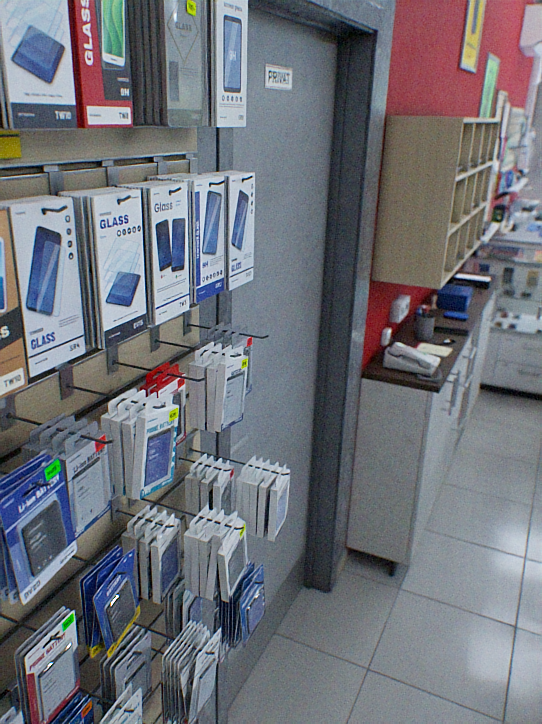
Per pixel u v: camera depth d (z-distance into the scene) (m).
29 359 0.696
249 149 1.498
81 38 0.680
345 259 2.097
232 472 1.204
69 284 0.731
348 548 2.804
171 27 0.793
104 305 0.773
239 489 1.173
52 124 0.647
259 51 1.456
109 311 0.784
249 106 1.460
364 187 2.004
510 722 2.071
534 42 5.054
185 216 0.903
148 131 0.945
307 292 2.030
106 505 0.813
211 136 1.133
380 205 2.221
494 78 4.172
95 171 0.856
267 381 1.861
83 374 0.911
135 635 1.033
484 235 3.340
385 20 1.904
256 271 1.655
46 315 0.707
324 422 2.334
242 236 1.073
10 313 0.641
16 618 0.878
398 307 2.684
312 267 2.030
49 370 0.863
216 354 0.992
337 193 2.027
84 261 0.758
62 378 0.868
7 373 0.652
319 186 1.956
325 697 2.132
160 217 0.847
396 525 2.604
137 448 0.813
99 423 0.966
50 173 0.781
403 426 2.446
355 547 2.728
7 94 0.593
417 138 2.099
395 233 2.230
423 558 2.813
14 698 0.902
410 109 2.390
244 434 1.658
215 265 1.024
